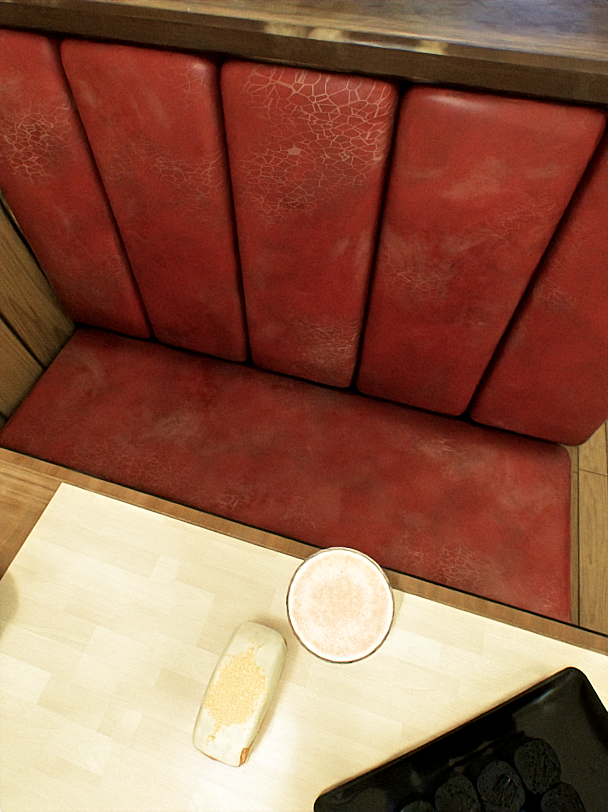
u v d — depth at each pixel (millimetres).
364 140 560
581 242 576
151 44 555
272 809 387
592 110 482
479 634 458
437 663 444
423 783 391
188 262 803
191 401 964
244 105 571
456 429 924
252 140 602
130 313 965
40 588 484
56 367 1017
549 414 823
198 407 957
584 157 508
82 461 889
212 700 357
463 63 475
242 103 570
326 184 618
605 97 462
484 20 502
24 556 502
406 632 459
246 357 980
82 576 490
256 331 889
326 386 990
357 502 838
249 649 380
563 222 582
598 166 516
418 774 394
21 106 666
